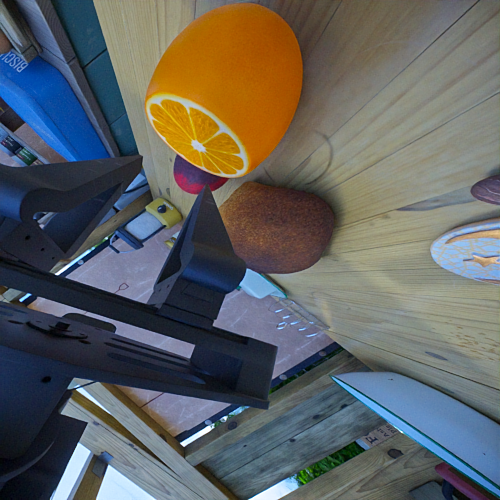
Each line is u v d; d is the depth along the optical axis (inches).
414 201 4.81
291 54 3.22
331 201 6.40
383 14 2.99
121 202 19.01
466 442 10.51
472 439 10.56
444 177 4.07
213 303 2.29
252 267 10.59
